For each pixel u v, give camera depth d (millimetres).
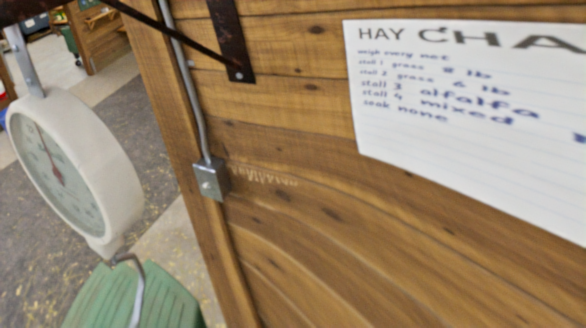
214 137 803
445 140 469
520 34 397
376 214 578
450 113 452
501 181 464
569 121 415
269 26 601
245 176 771
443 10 416
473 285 548
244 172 769
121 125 3375
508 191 467
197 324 1043
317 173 623
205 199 883
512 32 398
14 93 4193
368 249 618
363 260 640
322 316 763
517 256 502
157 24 511
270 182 719
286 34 582
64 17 8312
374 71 485
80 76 5205
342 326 737
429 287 585
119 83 4461
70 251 1953
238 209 828
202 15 701
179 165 913
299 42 569
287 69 603
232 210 847
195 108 790
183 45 772
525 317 534
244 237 851
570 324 514
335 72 537
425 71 445
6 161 3307
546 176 445
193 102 788
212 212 881
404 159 508
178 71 796
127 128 3284
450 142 468
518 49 402
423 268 576
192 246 1753
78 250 1944
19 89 5480
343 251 654
